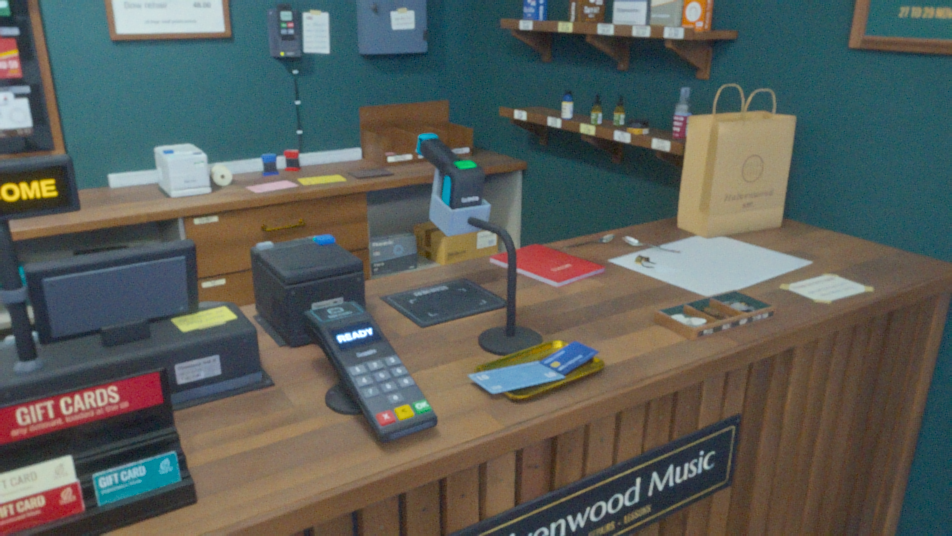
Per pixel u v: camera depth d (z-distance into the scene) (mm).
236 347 1095
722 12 2061
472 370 1181
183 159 2358
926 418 1786
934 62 1629
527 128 2743
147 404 879
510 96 2956
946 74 1614
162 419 895
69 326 1009
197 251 2351
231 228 2388
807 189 1941
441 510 1035
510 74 2929
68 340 1027
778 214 1909
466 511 1037
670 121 2288
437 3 2985
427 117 3092
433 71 3062
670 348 1258
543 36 2665
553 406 1077
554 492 1117
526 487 1089
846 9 1771
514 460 1059
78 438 848
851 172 1833
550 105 2757
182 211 2278
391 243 2870
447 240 2953
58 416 829
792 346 1340
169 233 2478
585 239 1825
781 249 1758
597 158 2595
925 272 1613
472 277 1574
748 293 1494
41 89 2324
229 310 1160
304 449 972
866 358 1541
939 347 1730
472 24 3087
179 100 2569
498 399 1096
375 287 1517
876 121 1759
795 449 1487
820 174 1903
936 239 1693
